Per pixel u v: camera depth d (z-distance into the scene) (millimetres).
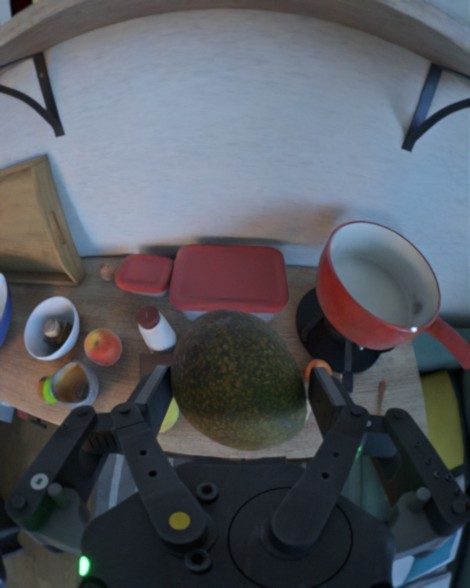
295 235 511
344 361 444
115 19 142
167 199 446
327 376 115
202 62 236
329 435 68
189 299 424
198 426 109
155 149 355
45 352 406
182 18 176
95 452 80
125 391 406
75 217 476
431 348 654
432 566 285
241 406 100
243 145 349
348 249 427
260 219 481
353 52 198
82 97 257
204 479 59
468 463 547
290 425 113
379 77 220
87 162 363
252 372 103
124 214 476
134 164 377
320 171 377
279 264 470
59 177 382
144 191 428
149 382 110
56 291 518
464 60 78
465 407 675
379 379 430
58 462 54
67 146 328
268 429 107
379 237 395
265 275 459
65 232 443
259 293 436
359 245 421
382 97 245
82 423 75
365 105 264
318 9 121
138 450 62
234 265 469
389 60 192
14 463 812
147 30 186
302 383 124
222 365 102
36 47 125
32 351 375
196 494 54
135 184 414
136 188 422
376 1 59
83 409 81
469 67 87
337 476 52
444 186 344
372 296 387
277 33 195
